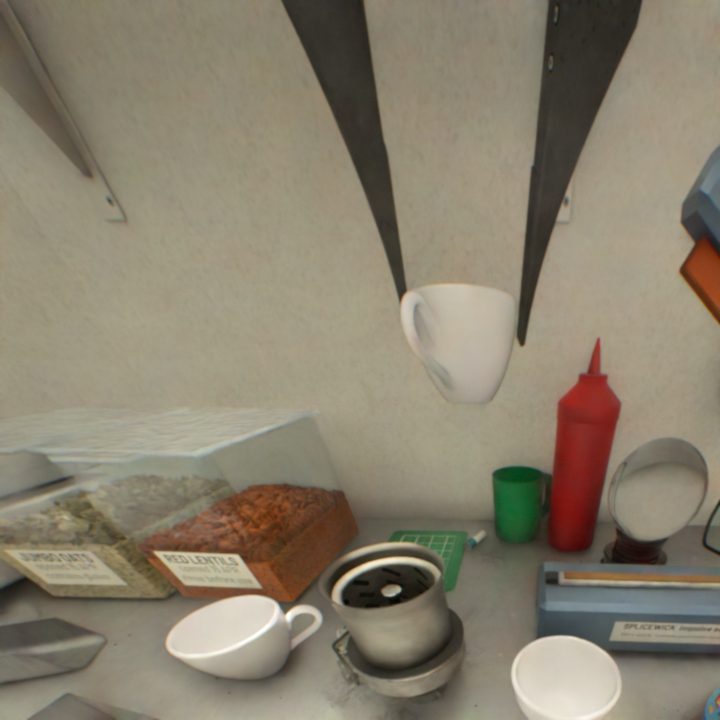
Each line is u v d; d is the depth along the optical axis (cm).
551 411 46.6
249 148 31.6
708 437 48.3
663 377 43.3
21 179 33.5
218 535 35.2
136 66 28.7
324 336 41.6
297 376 44.8
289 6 11.9
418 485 55.2
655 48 27.3
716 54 27.4
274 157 31.9
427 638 21.5
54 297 39.9
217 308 40.0
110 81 29.3
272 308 39.9
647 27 26.7
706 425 47.2
